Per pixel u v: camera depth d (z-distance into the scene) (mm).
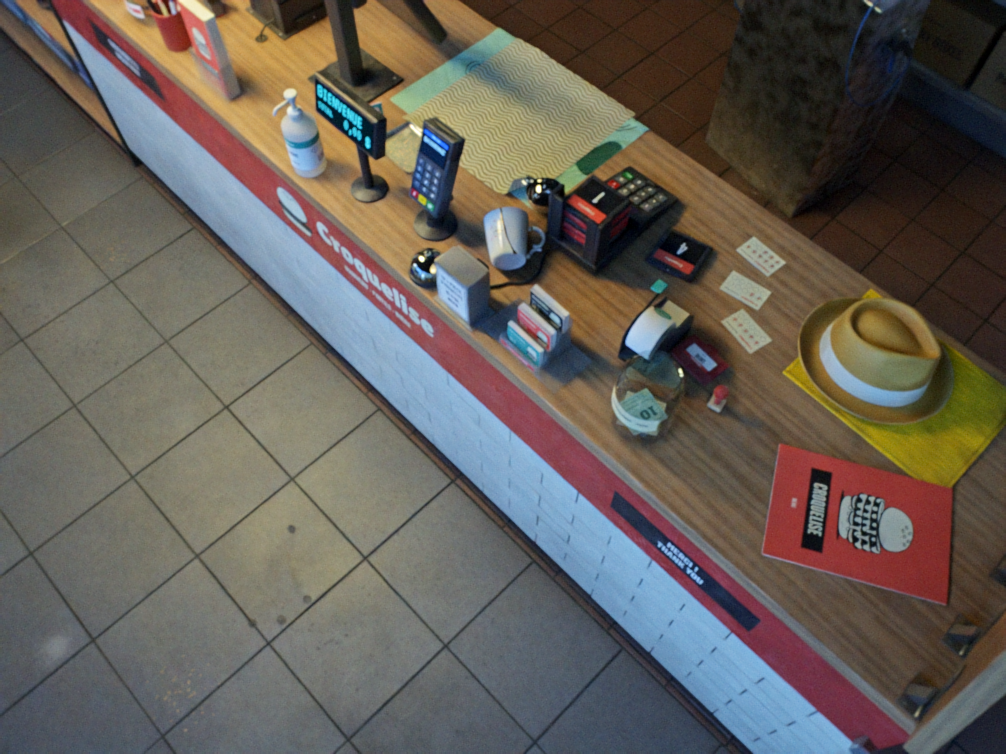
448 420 2104
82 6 2193
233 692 2134
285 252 2242
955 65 2981
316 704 2121
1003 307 2739
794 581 1361
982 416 1509
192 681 2147
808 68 2504
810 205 2937
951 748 2075
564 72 1948
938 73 3047
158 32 2022
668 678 2159
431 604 2249
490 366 1635
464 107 1894
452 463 2454
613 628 2223
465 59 1975
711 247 1684
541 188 1761
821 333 1591
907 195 2977
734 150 2982
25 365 2611
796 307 1629
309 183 1781
